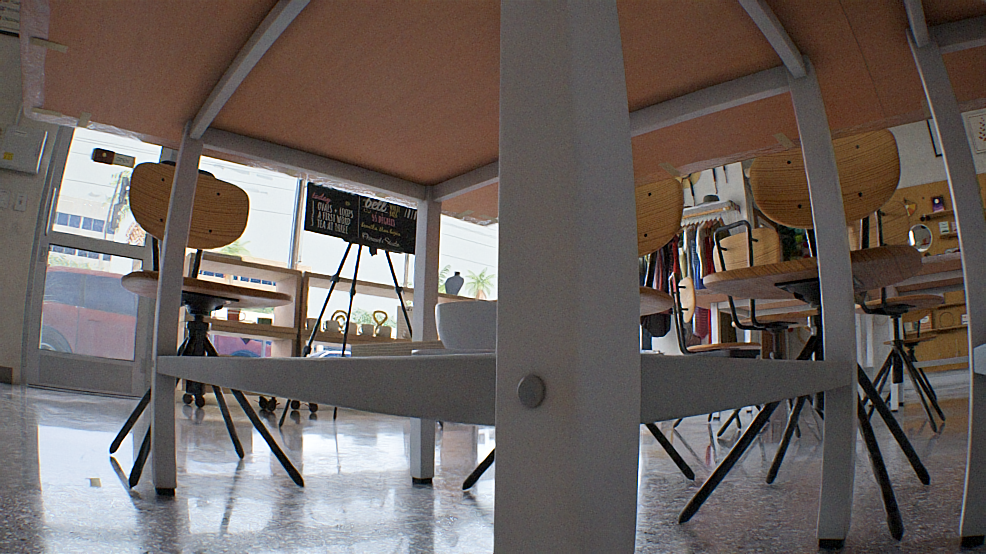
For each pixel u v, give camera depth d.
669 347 5.517
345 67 0.829
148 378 3.095
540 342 0.213
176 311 0.913
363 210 2.905
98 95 0.811
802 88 0.714
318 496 1.032
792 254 5.646
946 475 0.816
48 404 1.808
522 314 0.222
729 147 1.090
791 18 0.633
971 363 0.490
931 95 0.554
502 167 0.242
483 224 1.733
